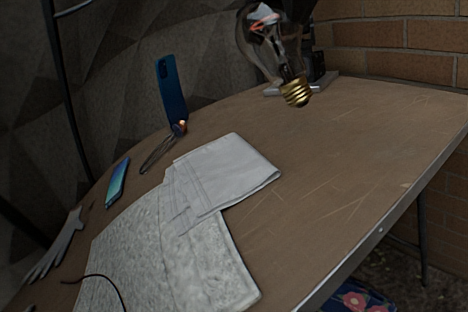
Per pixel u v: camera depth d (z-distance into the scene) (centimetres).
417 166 25.7
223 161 23.7
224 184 19.8
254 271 12.9
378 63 59.3
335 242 16.4
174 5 32.8
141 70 29.4
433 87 54.3
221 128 34.1
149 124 34.9
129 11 17.0
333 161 26.4
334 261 14.9
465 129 35.7
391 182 23.3
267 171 22.5
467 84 49.8
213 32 48.3
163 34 33.5
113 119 20.0
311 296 12.3
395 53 55.5
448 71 50.8
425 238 60.9
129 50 22.8
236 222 16.8
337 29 61.4
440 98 45.5
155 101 36.0
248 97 49.6
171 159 24.2
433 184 67.3
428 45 50.5
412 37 51.5
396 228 87.6
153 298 5.3
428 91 49.4
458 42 46.9
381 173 24.6
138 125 30.7
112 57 15.8
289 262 14.3
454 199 65.6
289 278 13.1
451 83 51.6
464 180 61.0
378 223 18.5
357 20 56.8
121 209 10.9
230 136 28.5
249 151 25.7
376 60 59.2
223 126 34.9
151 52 31.0
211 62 50.1
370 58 59.9
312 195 21.1
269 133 32.5
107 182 12.2
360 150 28.6
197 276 10.4
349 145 29.7
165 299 6.4
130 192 14.7
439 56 50.3
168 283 8.1
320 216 18.8
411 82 56.7
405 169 25.2
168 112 30.9
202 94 49.0
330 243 16.3
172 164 23.1
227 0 48.9
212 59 50.3
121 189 13.4
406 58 54.6
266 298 11.3
